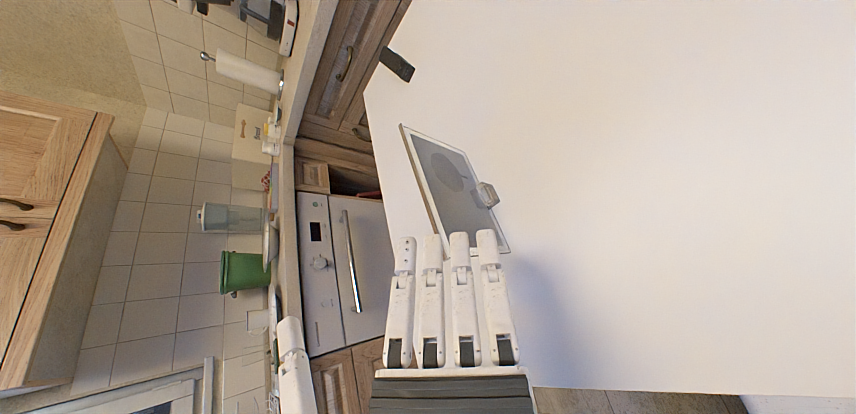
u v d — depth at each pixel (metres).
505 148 0.302
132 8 0.759
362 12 0.570
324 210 0.871
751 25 0.147
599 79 0.220
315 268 0.757
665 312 0.179
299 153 0.907
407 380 0.100
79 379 0.644
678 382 0.170
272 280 0.937
